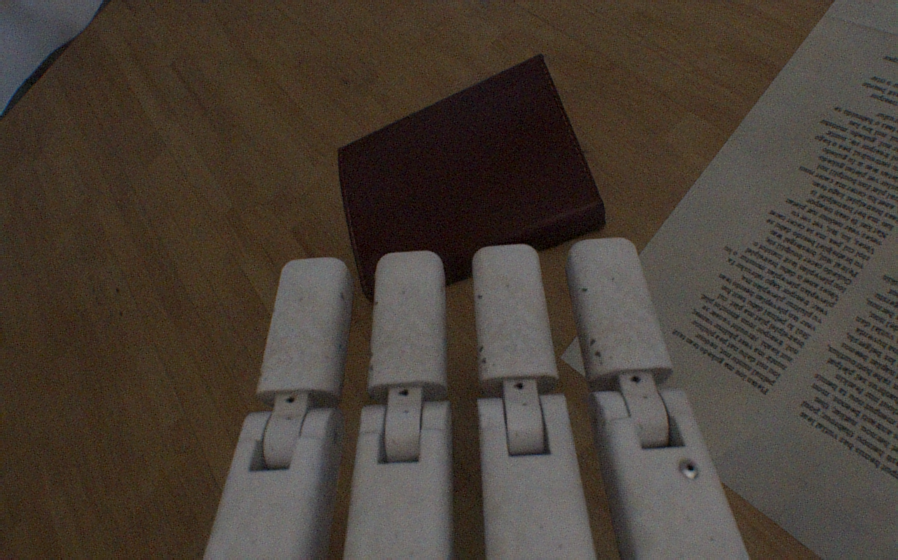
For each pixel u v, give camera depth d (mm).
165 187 287
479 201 183
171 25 336
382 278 86
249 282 242
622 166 189
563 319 180
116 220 295
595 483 161
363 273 193
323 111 258
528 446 70
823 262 155
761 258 162
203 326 244
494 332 78
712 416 154
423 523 61
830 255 155
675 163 182
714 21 192
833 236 156
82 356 271
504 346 77
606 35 208
